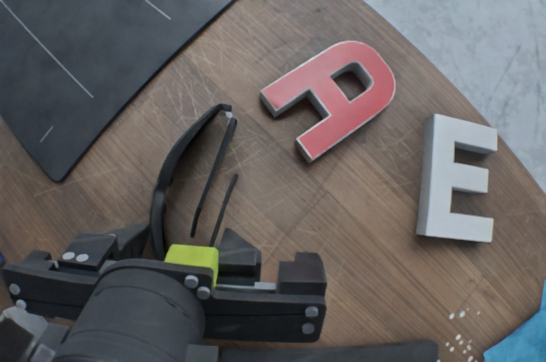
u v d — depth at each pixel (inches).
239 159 10.24
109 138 10.03
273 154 10.33
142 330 4.08
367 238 10.26
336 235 10.20
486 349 10.14
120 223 9.79
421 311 10.13
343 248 10.18
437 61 49.66
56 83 9.88
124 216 9.82
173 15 10.39
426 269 10.29
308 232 10.16
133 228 8.22
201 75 10.43
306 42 10.79
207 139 10.24
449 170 9.88
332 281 10.05
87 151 9.93
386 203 10.41
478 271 10.40
